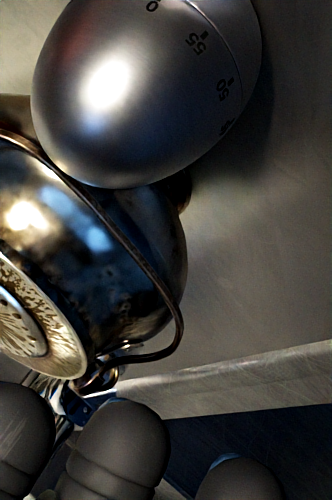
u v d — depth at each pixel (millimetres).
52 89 229
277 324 392
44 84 232
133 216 293
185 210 365
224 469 181
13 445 161
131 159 232
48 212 288
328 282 344
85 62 225
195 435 680
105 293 301
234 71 238
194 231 373
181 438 675
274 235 341
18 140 274
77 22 231
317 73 263
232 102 242
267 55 270
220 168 328
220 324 424
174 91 227
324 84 265
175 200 352
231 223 352
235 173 325
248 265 369
